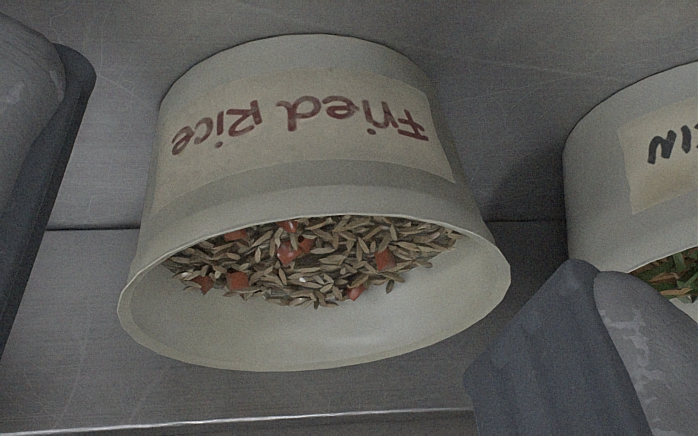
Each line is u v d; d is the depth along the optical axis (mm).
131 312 300
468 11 296
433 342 346
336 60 292
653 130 324
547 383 75
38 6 276
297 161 267
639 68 332
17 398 354
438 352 387
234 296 353
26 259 52
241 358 348
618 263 314
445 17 298
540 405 73
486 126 354
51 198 56
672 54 328
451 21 300
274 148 270
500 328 396
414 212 265
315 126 274
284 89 282
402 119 286
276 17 289
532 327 78
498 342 81
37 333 366
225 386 367
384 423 385
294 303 341
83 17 281
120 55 298
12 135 55
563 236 422
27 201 53
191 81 301
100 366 363
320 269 332
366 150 272
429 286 346
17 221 51
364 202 261
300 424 373
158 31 290
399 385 378
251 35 295
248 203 261
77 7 278
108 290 378
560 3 298
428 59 315
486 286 320
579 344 72
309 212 254
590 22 308
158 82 311
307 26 294
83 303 374
